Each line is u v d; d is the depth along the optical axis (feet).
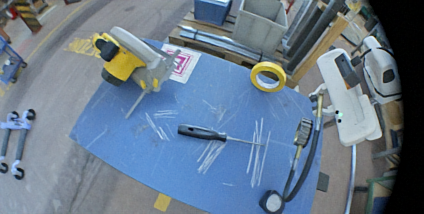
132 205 2.816
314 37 2.197
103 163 3.151
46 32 5.742
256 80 1.477
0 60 5.677
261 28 3.027
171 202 2.841
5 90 4.346
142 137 1.393
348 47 4.979
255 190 1.182
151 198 2.875
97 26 5.178
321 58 0.728
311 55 2.420
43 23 6.417
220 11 3.610
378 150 2.772
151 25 4.885
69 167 3.101
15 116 3.510
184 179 1.248
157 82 1.302
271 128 1.388
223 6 3.398
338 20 1.415
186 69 1.663
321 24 1.852
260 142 1.342
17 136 3.427
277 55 3.645
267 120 1.421
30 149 3.261
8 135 3.138
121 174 3.063
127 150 1.350
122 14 5.388
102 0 6.357
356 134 0.453
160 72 1.311
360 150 2.898
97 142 1.382
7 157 3.134
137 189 2.945
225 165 1.280
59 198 2.793
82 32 5.128
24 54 5.231
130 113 1.438
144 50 1.160
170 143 1.367
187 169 1.279
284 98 1.512
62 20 6.005
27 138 3.396
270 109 1.465
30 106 3.843
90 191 2.905
